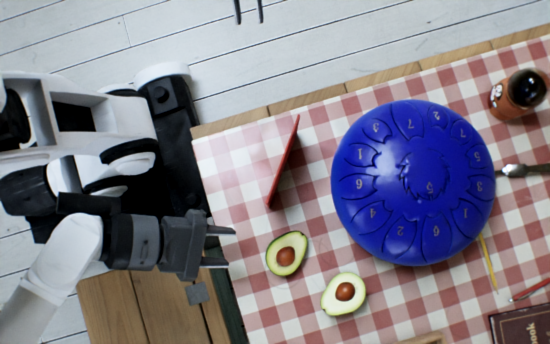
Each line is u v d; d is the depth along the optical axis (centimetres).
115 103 104.6
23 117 85.9
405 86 97.1
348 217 83.4
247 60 175.7
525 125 95.8
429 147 79.7
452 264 93.2
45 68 177.0
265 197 95.3
